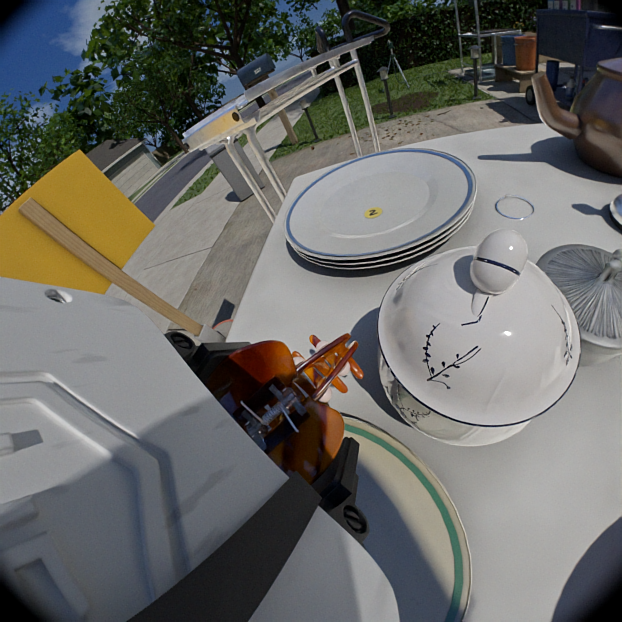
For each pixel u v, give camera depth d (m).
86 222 0.460
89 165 0.452
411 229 0.202
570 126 0.162
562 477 0.085
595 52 0.676
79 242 0.434
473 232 0.203
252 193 2.539
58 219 0.398
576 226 0.157
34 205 0.336
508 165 0.235
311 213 0.293
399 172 0.281
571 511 0.073
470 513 0.098
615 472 0.069
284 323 0.235
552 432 0.100
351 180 0.314
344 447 0.088
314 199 0.312
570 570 0.055
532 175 0.210
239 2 3.589
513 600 0.060
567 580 0.052
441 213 0.197
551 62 1.108
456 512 0.089
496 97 1.875
